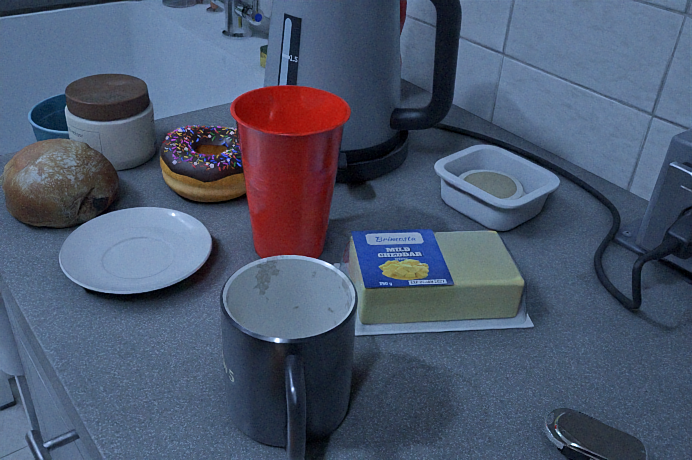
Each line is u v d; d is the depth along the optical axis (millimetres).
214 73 1186
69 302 543
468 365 509
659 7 668
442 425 461
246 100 566
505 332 542
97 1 1351
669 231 543
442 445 447
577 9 737
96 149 699
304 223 567
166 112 1393
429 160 776
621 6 696
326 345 397
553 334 543
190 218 622
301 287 465
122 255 588
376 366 503
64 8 1319
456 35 658
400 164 760
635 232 663
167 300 552
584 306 574
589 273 613
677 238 539
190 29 1231
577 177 748
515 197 668
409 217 675
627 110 726
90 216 631
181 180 657
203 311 543
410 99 919
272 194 547
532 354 523
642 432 465
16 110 1308
